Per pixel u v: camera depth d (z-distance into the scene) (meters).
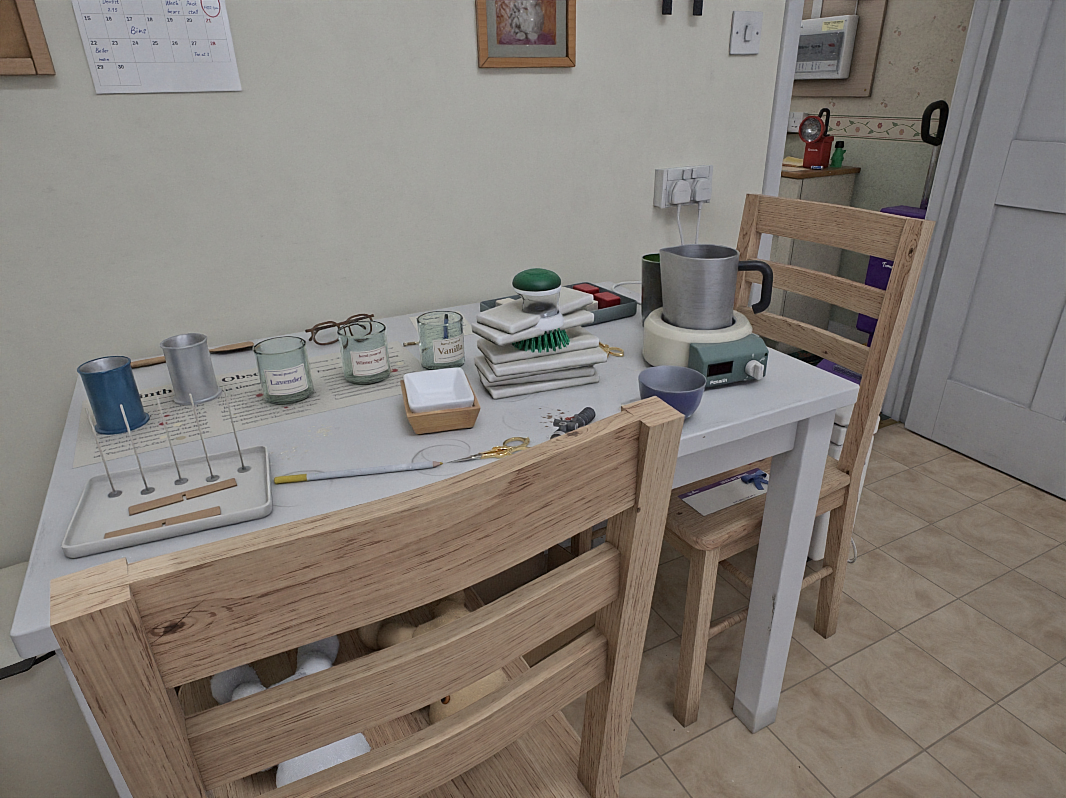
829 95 2.945
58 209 1.064
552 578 0.538
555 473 0.460
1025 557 1.794
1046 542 1.850
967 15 2.405
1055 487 2.037
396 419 0.944
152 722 0.375
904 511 1.994
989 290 2.099
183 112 1.091
